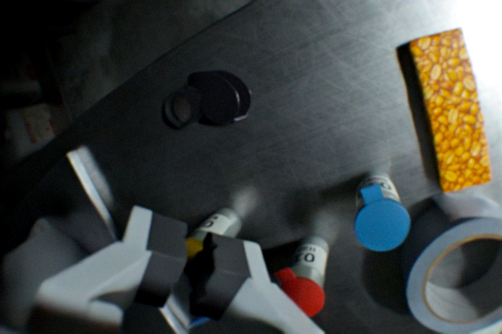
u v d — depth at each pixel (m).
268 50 0.230
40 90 1.295
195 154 0.279
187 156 0.282
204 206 0.292
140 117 0.287
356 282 0.264
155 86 0.272
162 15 1.176
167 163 0.292
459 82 0.177
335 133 0.232
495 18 0.164
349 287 0.267
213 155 0.273
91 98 1.428
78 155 0.333
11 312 0.253
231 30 0.234
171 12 1.159
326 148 0.238
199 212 0.296
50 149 0.349
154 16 1.188
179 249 0.065
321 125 0.234
